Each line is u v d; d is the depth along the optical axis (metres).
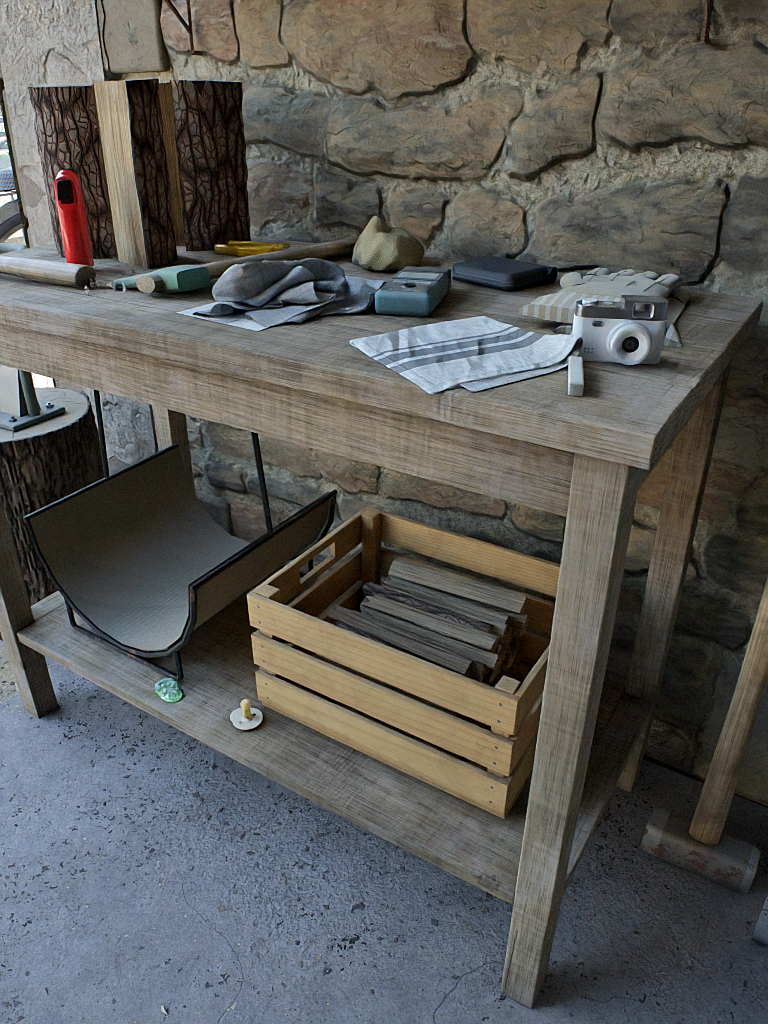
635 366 0.689
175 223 1.251
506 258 1.019
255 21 1.161
